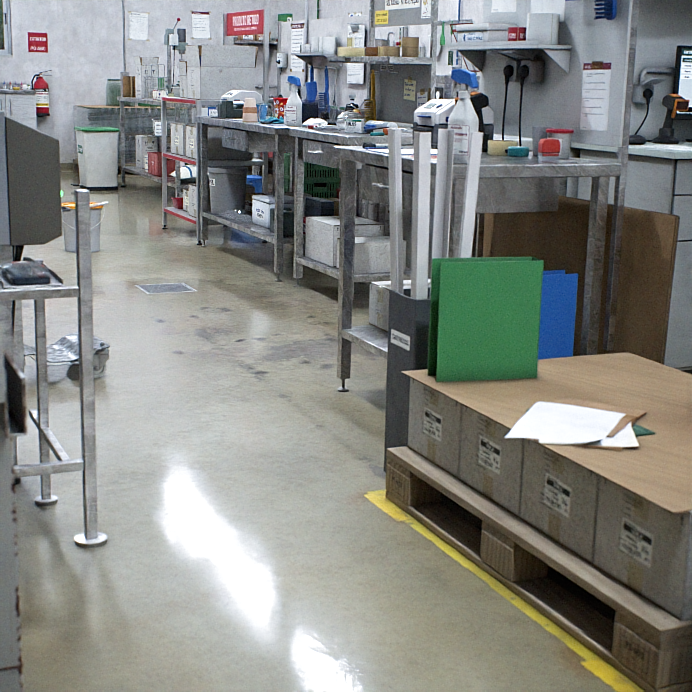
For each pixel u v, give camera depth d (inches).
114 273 273.22
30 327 214.60
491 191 151.13
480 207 150.98
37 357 124.45
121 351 198.09
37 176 127.61
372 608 105.02
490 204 151.47
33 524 122.40
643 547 94.31
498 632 101.07
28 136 126.36
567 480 103.49
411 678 93.01
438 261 124.82
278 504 129.71
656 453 102.73
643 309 149.76
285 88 313.65
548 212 168.19
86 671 92.89
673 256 144.51
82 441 115.58
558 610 103.47
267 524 123.90
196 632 99.75
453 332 123.94
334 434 155.37
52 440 122.04
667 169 177.95
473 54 174.80
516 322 125.44
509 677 93.54
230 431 155.57
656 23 201.16
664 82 204.36
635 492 92.79
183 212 338.81
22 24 516.48
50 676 92.01
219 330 215.95
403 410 135.38
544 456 106.56
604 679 93.56
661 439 106.68
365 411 166.32
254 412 164.51
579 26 153.18
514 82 168.06
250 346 203.97
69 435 152.24
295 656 96.06
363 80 267.82
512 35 159.63
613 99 147.79
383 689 91.24
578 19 153.28
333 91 285.38
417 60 231.33
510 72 164.21
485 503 115.09
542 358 149.81
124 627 100.33
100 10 528.34
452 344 124.21
